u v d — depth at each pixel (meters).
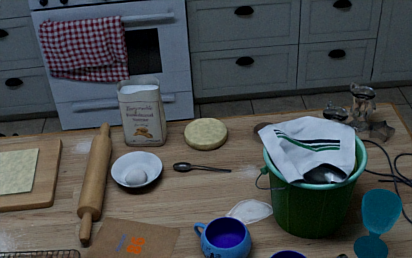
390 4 2.718
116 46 2.531
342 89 3.149
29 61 2.760
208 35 2.763
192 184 1.299
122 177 1.315
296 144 1.107
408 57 2.947
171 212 1.228
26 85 2.860
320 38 2.818
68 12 2.478
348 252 1.107
